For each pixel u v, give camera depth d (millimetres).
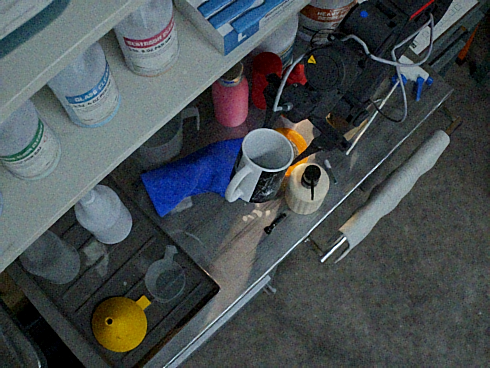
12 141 767
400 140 1353
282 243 1294
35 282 1247
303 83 1204
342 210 2214
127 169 1338
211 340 2097
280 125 1363
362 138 1354
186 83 956
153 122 939
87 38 561
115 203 1146
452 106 2320
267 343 2093
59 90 798
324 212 1311
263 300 2133
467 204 2217
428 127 2296
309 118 979
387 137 1354
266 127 1030
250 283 1273
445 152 2270
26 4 502
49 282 1267
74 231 1300
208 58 967
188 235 1300
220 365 2074
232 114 1285
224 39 915
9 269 1281
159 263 1203
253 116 1368
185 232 1301
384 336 2095
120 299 1240
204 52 970
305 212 1278
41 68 549
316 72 879
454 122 1373
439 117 2307
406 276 2150
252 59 1243
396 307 2121
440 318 2108
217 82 1187
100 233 1176
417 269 2156
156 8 805
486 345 2078
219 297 1266
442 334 2093
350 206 2218
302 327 2107
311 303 2128
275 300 2132
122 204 1204
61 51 553
